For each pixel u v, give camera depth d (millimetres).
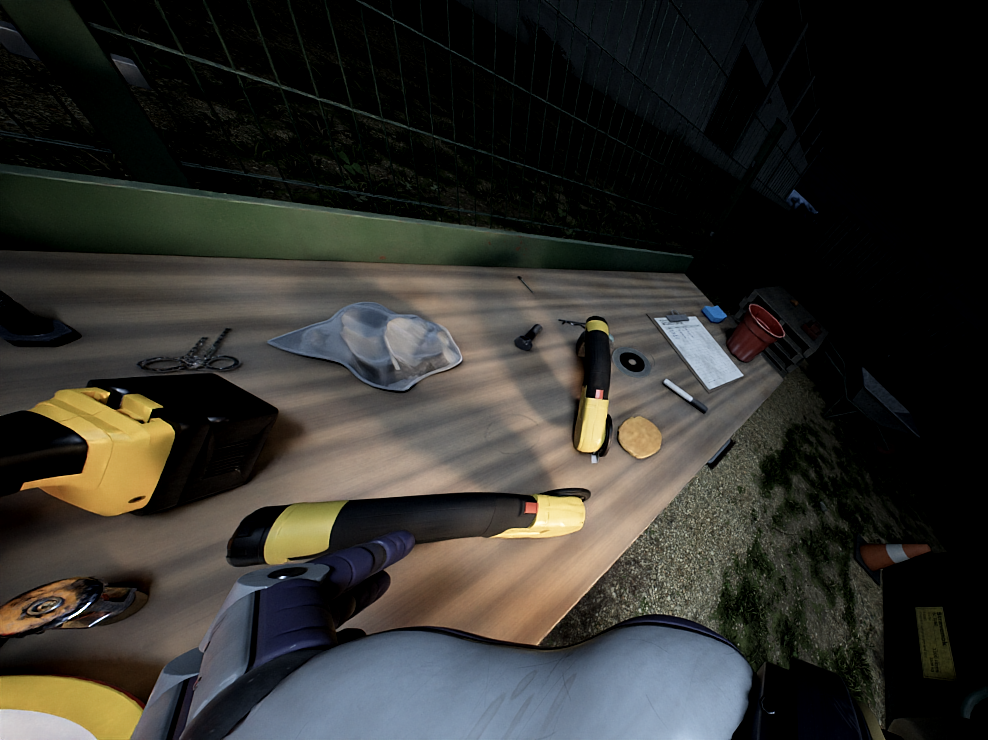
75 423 167
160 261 305
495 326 494
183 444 196
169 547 215
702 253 2189
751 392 872
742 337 899
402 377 360
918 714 1319
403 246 447
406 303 429
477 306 497
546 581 328
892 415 2851
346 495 281
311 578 82
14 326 222
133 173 511
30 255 259
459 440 363
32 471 157
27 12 382
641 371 640
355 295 395
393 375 351
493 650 61
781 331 929
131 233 286
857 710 58
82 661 178
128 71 454
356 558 100
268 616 66
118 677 181
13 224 247
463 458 354
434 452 341
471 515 232
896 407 3267
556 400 475
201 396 208
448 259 506
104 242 281
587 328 458
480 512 237
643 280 909
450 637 62
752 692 61
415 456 329
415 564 279
